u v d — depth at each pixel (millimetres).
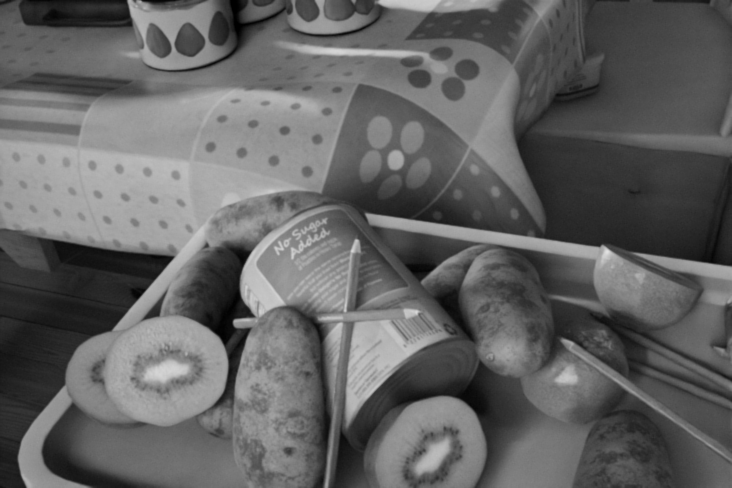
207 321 534
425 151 782
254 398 451
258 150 768
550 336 484
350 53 871
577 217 1079
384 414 478
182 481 502
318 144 765
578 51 1052
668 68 1460
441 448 464
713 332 556
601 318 567
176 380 490
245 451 458
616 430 460
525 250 609
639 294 533
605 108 1380
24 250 1937
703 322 563
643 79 1441
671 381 523
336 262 488
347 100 783
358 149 766
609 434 459
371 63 829
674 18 1590
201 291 540
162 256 1962
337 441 458
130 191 810
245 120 781
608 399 501
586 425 509
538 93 949
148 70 891
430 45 857
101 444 527
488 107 821
